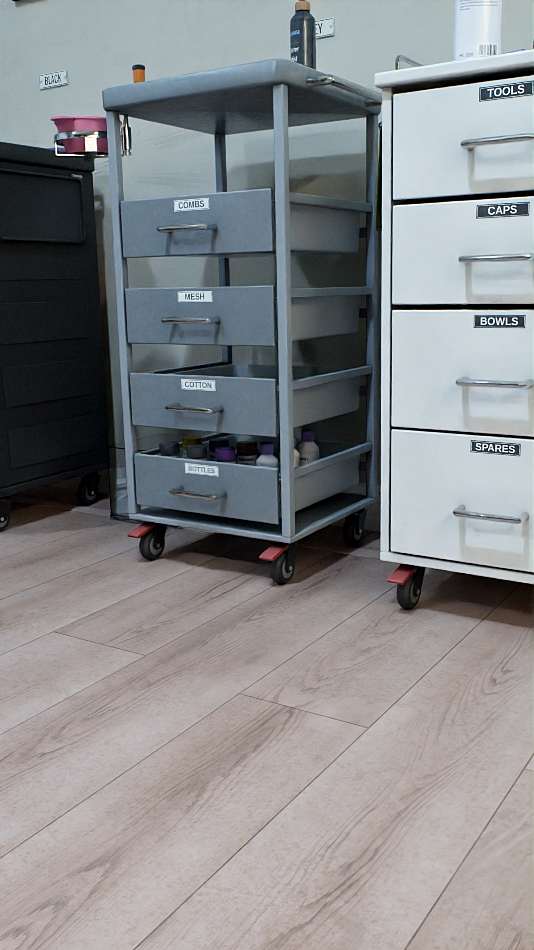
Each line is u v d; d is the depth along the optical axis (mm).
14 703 1213
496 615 1494
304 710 1176
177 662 1334
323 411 1741
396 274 1393
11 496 2410
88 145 1681
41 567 1802
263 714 1167
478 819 930
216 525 1708
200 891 828
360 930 774
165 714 1173
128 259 2256
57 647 1399
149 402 1727
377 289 1817
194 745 1092
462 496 1406
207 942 763
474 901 806
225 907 806
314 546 1896
